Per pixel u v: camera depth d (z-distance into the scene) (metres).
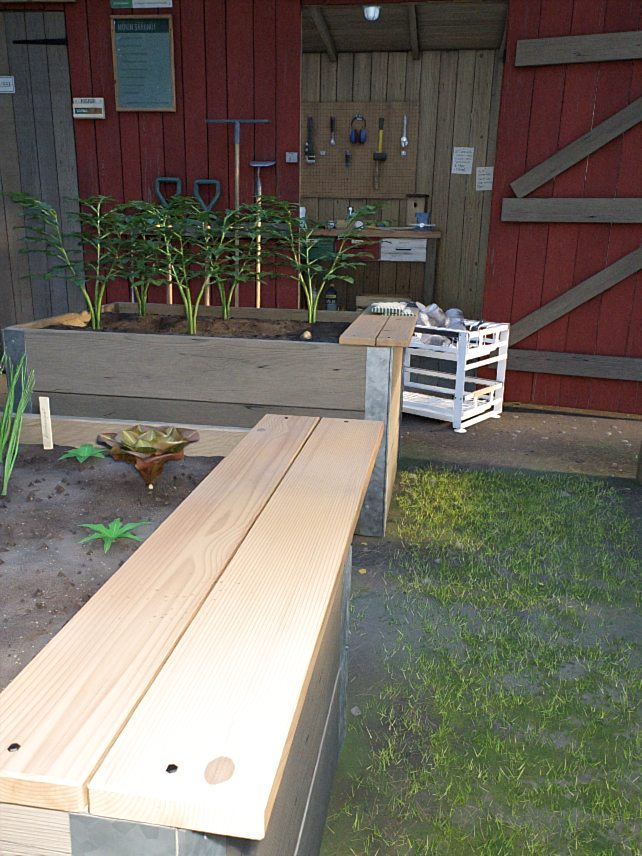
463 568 2.010
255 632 0.562
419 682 1.509
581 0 3.266
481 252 5.689
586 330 3.600
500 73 5.333
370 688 1.485
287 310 2.844
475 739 1.346
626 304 3.505
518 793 1.222
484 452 3.044
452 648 1.632
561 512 2.420
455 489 2.603
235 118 3.755
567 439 3.260
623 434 3.354
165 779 0.414
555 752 1.319
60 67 3.834
